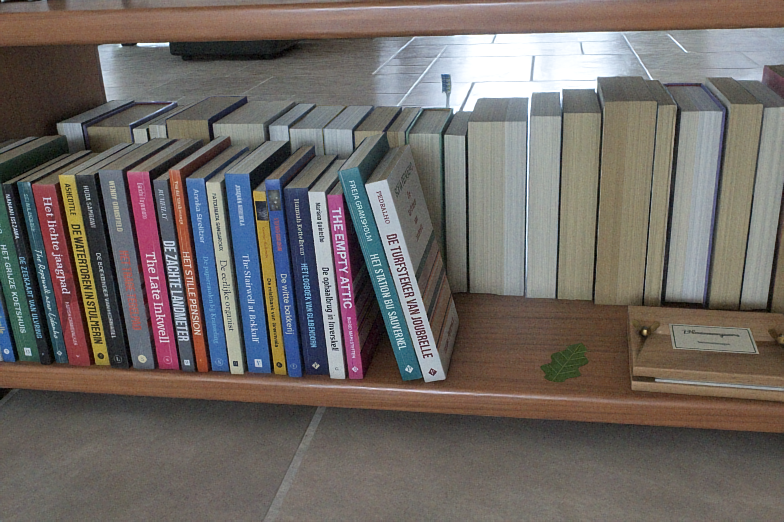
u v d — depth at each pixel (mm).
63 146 834
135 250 739
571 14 592
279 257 713
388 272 703
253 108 951
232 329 749
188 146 789
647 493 668
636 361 708
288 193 696
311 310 734
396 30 618
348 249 702
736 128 775
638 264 845
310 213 701
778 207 799
